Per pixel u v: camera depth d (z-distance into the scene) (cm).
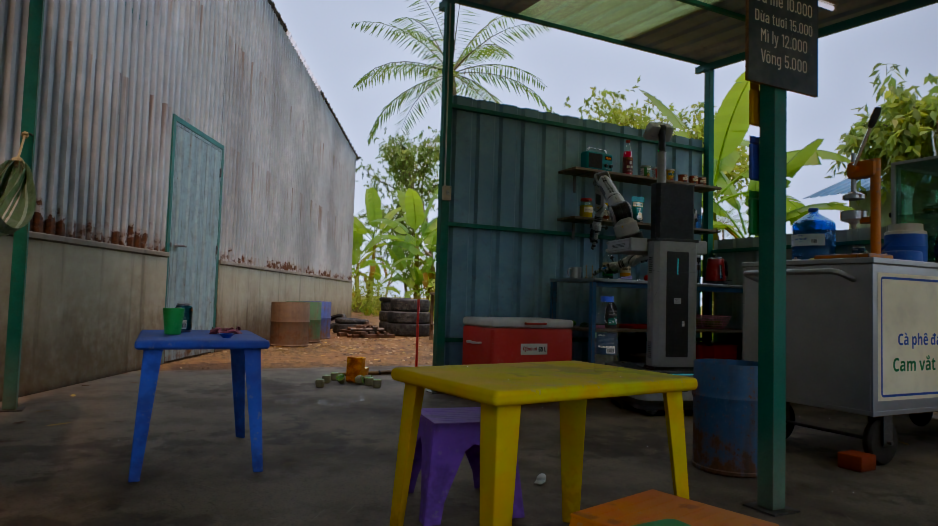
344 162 1407.5
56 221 409.7
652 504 119.7
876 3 438.3
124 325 488.0
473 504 205.1
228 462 246.0
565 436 189.2
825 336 280.8
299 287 1027.1
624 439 308.7
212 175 655.7
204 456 253.7
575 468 189.2
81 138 434.5
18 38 369.5
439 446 189.3
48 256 394.8
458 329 455.4
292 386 447.9
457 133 460.4
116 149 478.6
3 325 357.4
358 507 198.8
